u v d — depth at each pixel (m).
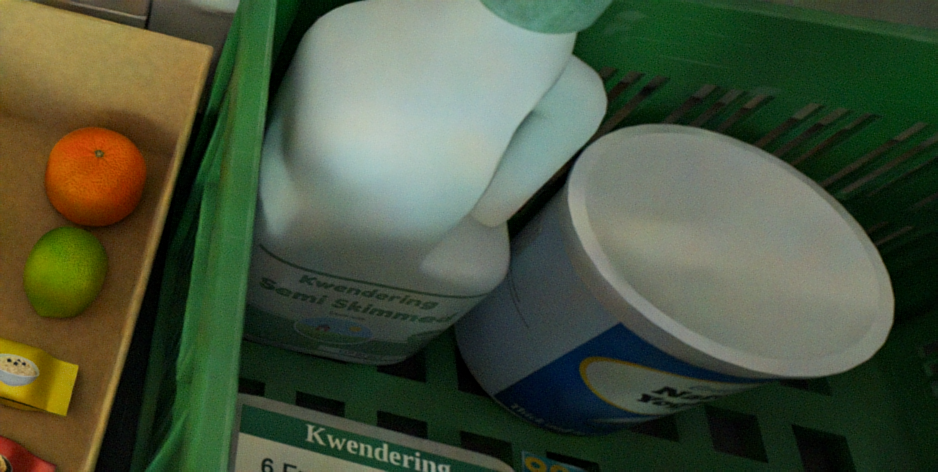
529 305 0.371
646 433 0.425
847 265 0.323
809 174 0.378
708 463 0.404
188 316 0.313
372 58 0.292
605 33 0.342
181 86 0.459
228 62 0.384
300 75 0.323
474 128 0.278
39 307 0.437
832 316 0.310
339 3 0.364
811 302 0.314
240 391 0.437
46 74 0.491
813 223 0.333
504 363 0.399
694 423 0.415
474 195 0.290
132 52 0.450
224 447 0.224
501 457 0.417
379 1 0.308
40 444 0.417
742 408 0.420
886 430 0.413
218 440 0.225
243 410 0.351
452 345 0.439
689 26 0.329
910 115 0.338
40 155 0.520
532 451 0.407
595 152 0.352
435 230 0.311
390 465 0.338
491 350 0.405
